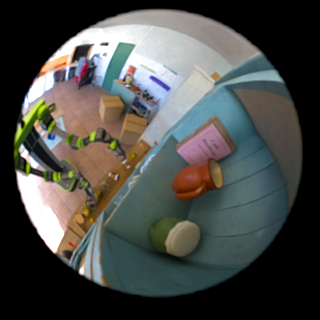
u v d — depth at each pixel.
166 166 0.354
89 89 2.140
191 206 0.326
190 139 0.378
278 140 0.064
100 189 0.725
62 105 1.331
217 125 0.284
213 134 0.298
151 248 0.169
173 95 0.760
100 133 0.466
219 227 0.158
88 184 0.551
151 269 0.052
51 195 0.643
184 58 1.172
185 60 1.202
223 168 0.328
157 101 2.140
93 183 1.339
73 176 0.513
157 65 1.513
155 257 0.114
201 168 0.228
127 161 0.975
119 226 0.171
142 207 0.233
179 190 0.262
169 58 1.288
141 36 0.860
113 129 2.095
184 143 0.405
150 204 0.250
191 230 0.140
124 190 0.521
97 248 0.053
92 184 1.319
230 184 0.245
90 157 1.504
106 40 0.868
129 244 0.141
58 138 0.987
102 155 1.677
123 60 1.587
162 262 0.092
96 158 1.575
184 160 0.432
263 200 0.091
